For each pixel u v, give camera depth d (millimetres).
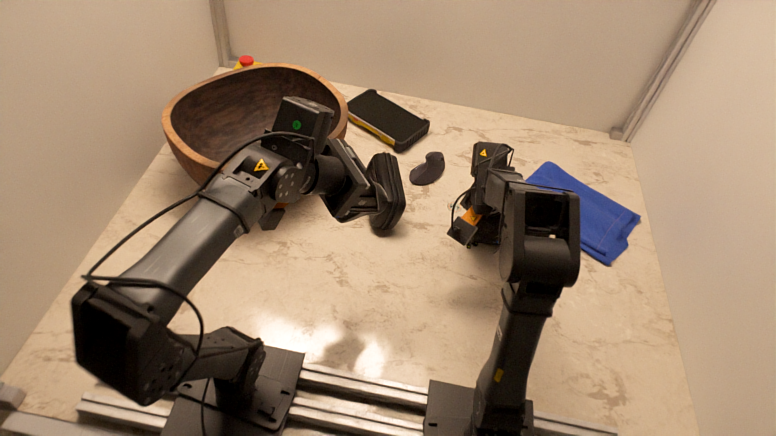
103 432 845
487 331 1037
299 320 1011
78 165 980
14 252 859
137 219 1136
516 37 1349
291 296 1045
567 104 1469
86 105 969
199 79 1427
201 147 1222
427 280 1104
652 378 1004
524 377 721
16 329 899
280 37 1469
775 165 879
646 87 1385
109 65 1015
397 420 872
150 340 484
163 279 509
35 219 893
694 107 1178
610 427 900
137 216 1141
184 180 1226
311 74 1246
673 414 959
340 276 1089
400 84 1515
